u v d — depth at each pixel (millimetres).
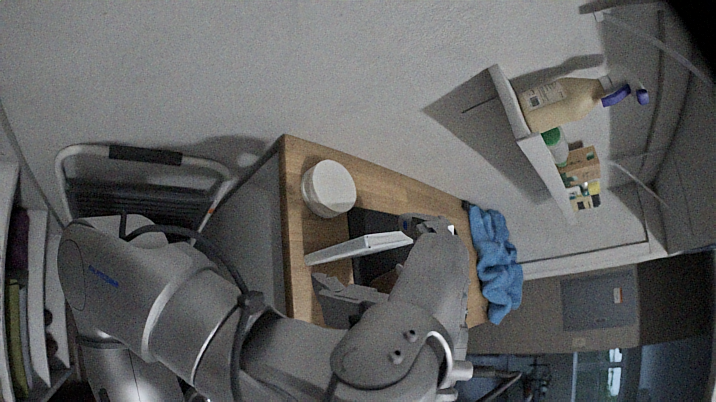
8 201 317
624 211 710
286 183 488
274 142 533
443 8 229
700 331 705
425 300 147
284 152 497
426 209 765
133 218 163
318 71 349
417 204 738
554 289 1825
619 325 1357
